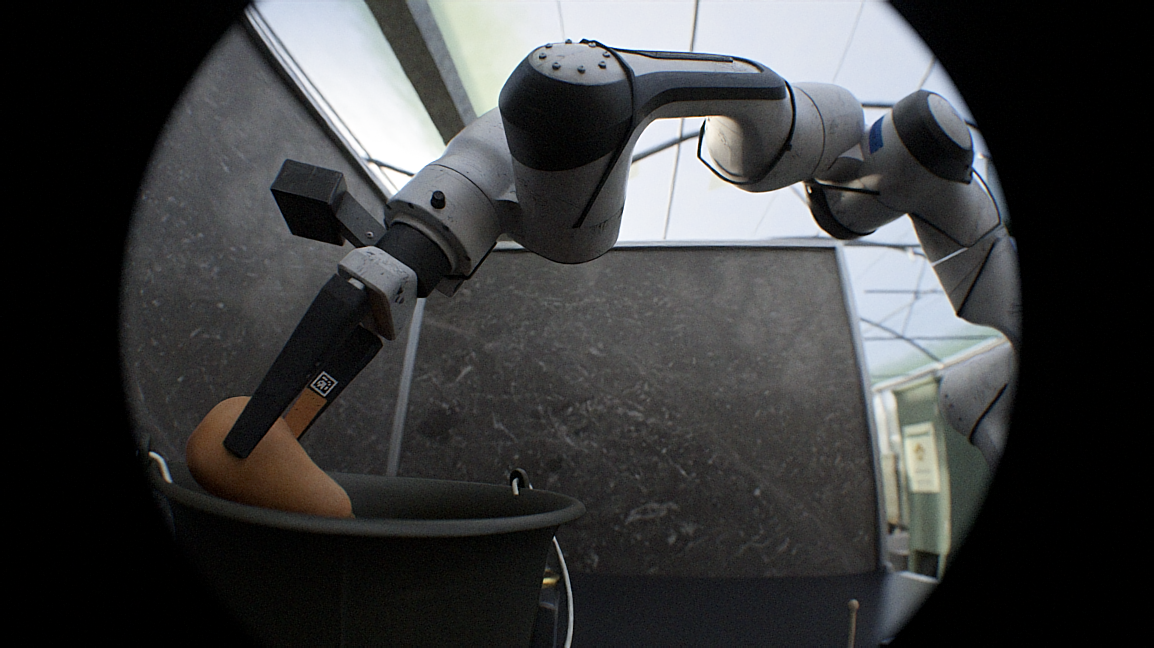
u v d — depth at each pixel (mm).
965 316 410
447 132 1784
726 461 971
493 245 363
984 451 394
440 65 1460
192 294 506
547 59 236
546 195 289
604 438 1022
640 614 649
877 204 411
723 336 1080
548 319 1152
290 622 151
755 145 342
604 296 1158
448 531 167
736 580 849
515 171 298
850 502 900
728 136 352
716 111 295
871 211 423
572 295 1170
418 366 1145
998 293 362
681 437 1003
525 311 1168
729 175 402
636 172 2904
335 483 261
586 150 249
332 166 808
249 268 611
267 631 148
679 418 1019
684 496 954
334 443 828
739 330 1080
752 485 944
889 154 369
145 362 427
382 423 1020
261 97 601
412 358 1148
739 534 910
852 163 401
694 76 268
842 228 468
